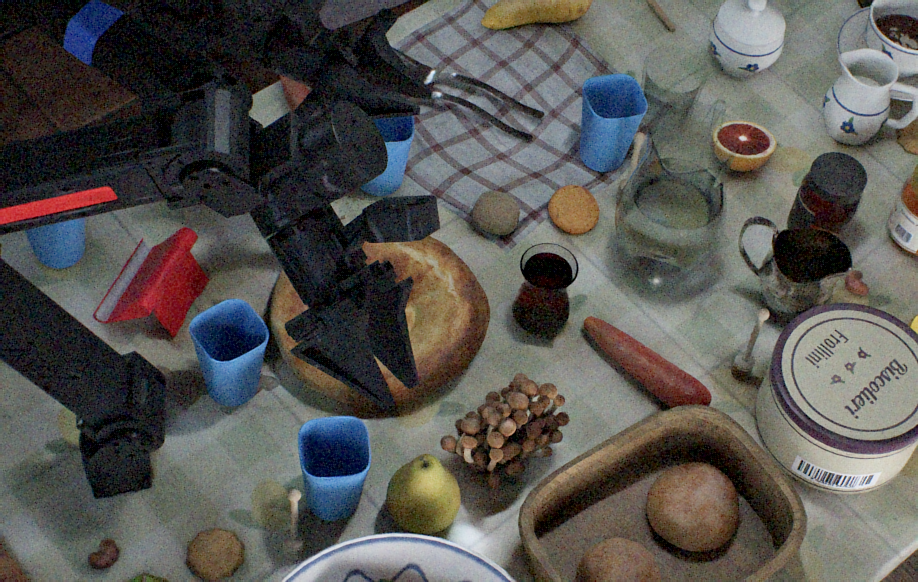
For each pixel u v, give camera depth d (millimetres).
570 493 1632
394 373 1346
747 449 1632
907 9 2044
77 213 1261
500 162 1890
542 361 1746
